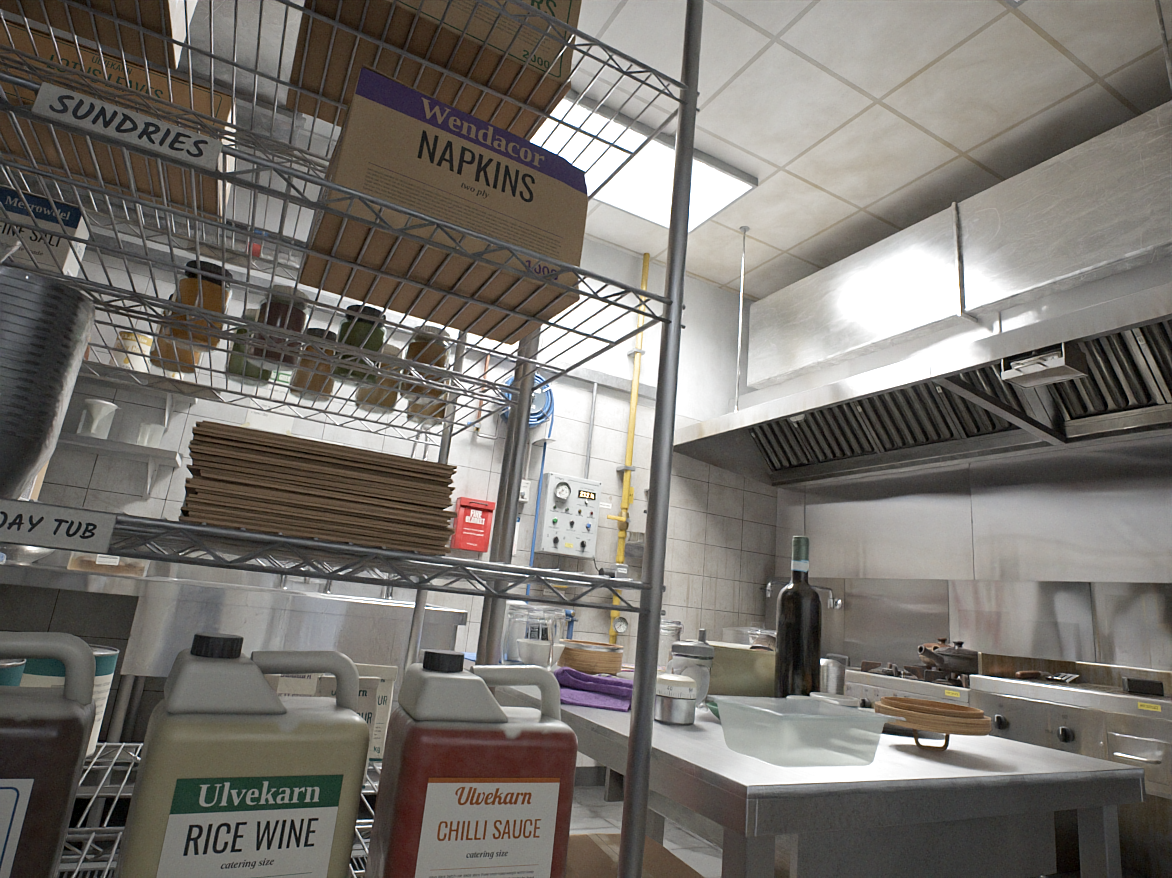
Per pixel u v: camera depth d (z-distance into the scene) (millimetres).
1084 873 942
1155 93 2714
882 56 2709
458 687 671
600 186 1148
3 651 543
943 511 3570
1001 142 3099
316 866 586
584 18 2688
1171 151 2400
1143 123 2505
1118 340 2672
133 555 526
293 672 655
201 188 1285
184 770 545
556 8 960
